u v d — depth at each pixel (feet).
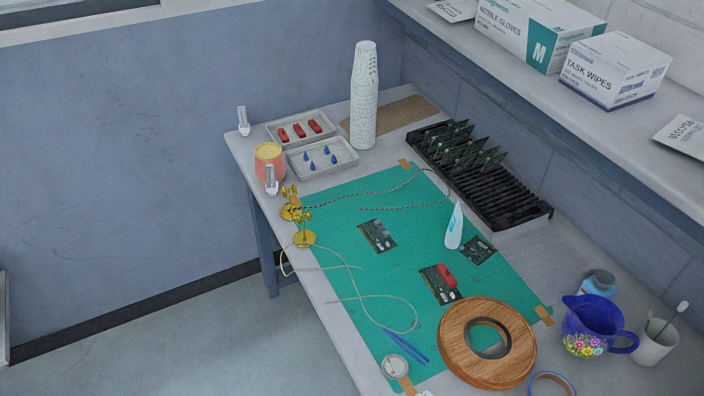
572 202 4.196
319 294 3.667
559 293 3.700
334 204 4.359
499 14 3.302
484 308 3.491
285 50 5.177
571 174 4.107
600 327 3.354
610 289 3.415
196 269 6.656
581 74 2.868
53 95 4.377
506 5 3.218
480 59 3.279
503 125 4.687
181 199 5.783
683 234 3.363
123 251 5.870
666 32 3.041
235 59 4.976
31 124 4.447
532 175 4.541
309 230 4.109
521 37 3.178
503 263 3.900
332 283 3.734
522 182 4.620
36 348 6.183
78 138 4.733
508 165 4.805
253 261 7.081
